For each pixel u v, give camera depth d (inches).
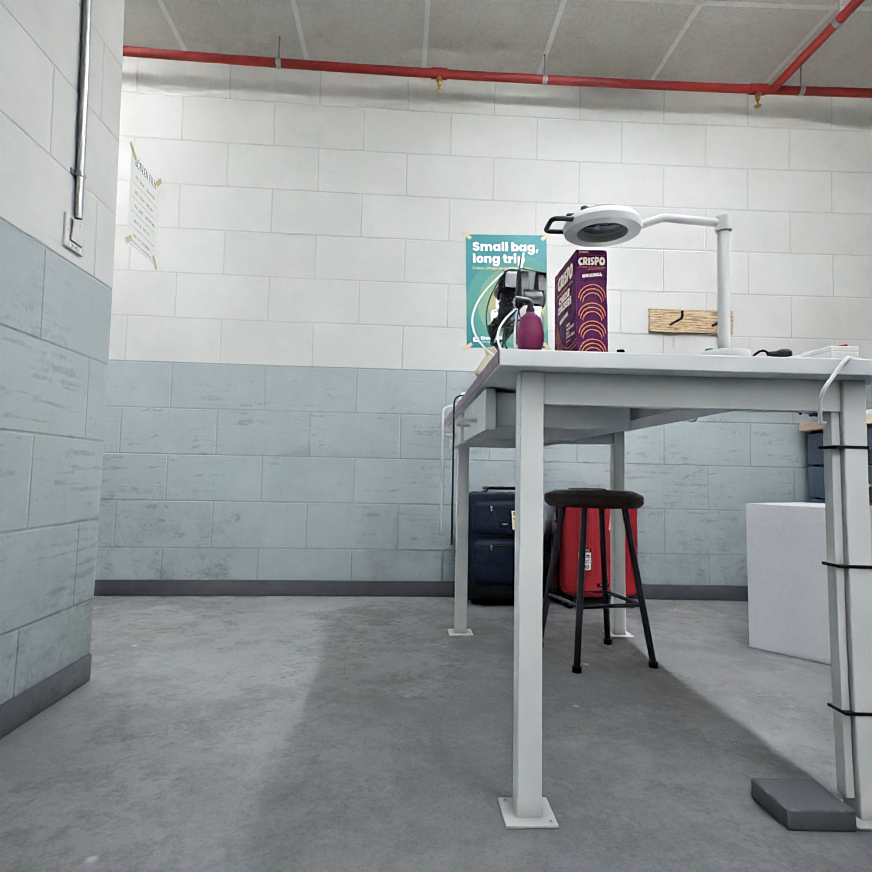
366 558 117.13
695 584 120.66
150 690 65.14
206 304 118.69
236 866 36.61
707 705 64.03
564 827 41.16
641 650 83.71
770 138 128.17
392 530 117.80
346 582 116.27
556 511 114.04
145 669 71.94
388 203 122.31
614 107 126.61
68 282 62.12
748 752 53.36
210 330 118.38
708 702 64.90
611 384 44.58
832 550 45.11
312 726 56.38
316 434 118.21
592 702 63.85
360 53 120.66
